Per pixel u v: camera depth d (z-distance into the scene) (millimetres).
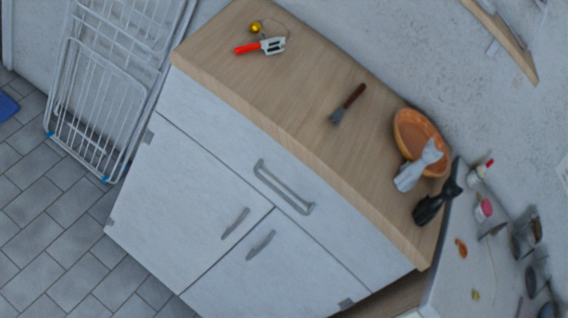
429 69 619
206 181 892
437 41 574
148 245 1231
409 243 530
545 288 423
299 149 636
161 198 1053
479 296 455
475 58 510
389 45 675
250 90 691
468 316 444
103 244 1456
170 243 1137
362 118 669
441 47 572
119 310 1332
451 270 495
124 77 1394
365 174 601
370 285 659
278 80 708
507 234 519
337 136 643
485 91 517
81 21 1264
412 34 617
